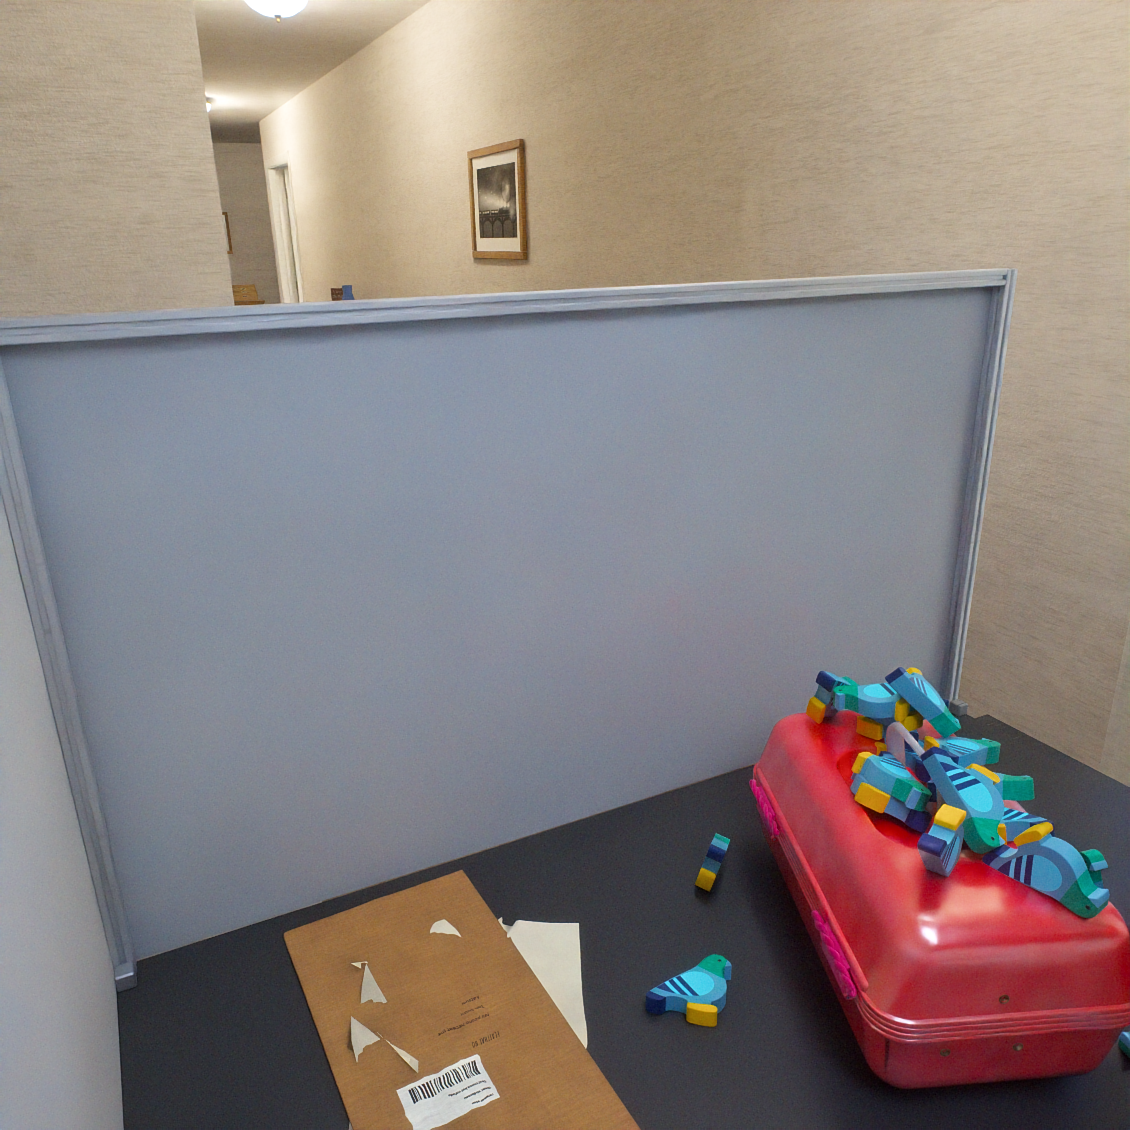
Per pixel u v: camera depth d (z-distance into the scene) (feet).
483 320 2.988
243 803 3.114
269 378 2.746
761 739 4.150
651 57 9.034
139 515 2.697
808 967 3.017
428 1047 2.732
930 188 6.356
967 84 5.964
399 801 3.389
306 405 2.817
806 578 3.978
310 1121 2.527
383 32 15.912
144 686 2.850
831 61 6.966
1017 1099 2.545
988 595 6.493
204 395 2.679
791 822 3.087
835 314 3.623
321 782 3.222
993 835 2.533
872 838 2.682
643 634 3.668
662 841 3.658
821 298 3.570
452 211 14.506
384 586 3.109
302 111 22.280
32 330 2.399
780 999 2.894
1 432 2.436
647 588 3.609
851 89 6.837
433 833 3.499
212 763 3.023
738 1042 2.744
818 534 3.933
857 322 3.685
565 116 10.763
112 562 2.702
